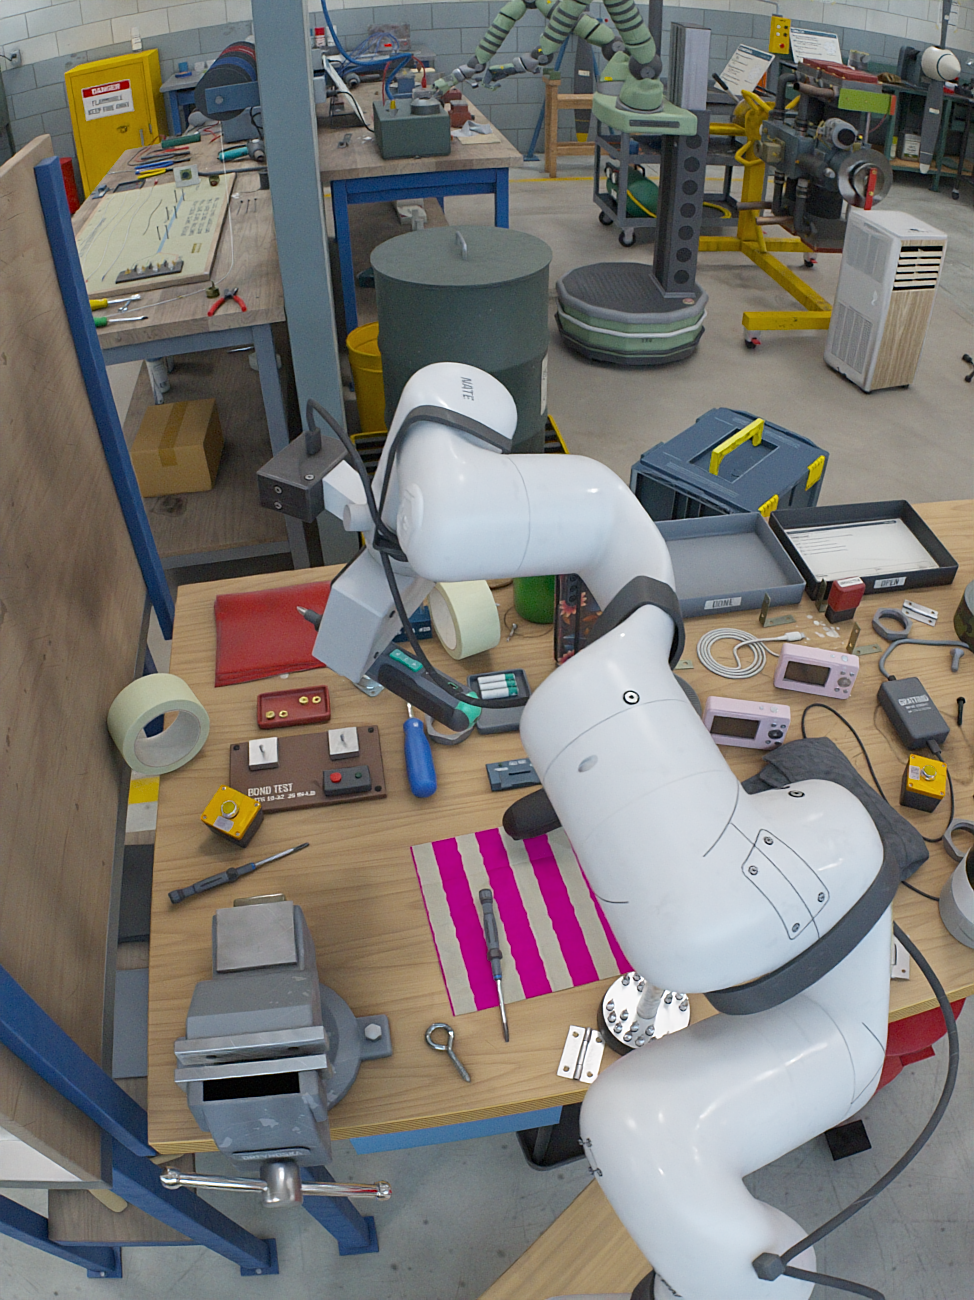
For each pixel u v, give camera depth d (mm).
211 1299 1276
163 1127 704
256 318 1919
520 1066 753
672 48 2877
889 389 3493
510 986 808
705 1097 375
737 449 2324
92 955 787
